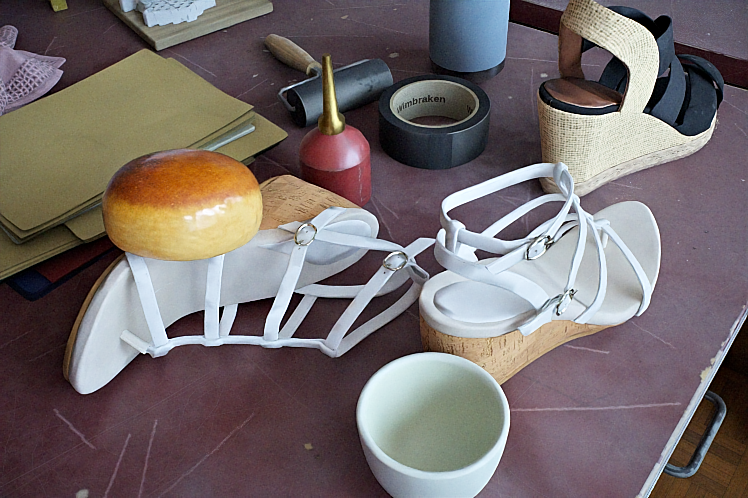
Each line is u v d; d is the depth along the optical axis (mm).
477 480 417
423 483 407
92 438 505
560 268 584
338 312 580
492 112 773
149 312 507
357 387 529
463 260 433
